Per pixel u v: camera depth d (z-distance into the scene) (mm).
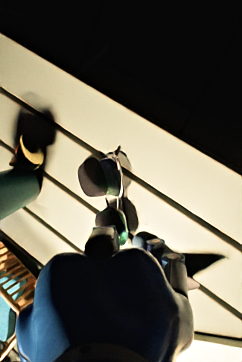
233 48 971
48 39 1267
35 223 528
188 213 403
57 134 459
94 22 1160
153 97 1128
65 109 441
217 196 373
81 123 435
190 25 1010
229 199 367
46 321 154
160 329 153
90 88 414
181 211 401
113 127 413
